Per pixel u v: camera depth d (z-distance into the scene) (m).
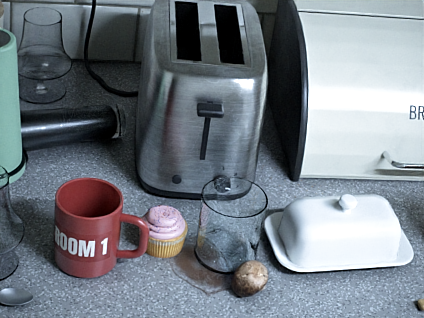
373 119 1.438
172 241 1.268
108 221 1.194
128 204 1.367
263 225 1.365
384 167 1.464
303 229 1.277
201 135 1.326
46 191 1.368
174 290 1.241
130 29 1.635
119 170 1.426
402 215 1.420
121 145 1.476
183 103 1.299
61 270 1.245
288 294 1.259
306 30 1.460
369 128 1.439
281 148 1.520
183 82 1.288
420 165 1.426
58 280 1.230
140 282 1.245
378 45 1.464
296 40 1.450
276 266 1.300
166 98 1.300
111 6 1.608
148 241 1.275
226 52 1.490
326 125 1.428
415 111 1.447
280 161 1.492
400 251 1.341
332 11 1.501
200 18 1.413
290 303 1.246
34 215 1.324
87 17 1.613
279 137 1.543
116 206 1.242
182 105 1.301
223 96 1.298
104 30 1.630
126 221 1.213
